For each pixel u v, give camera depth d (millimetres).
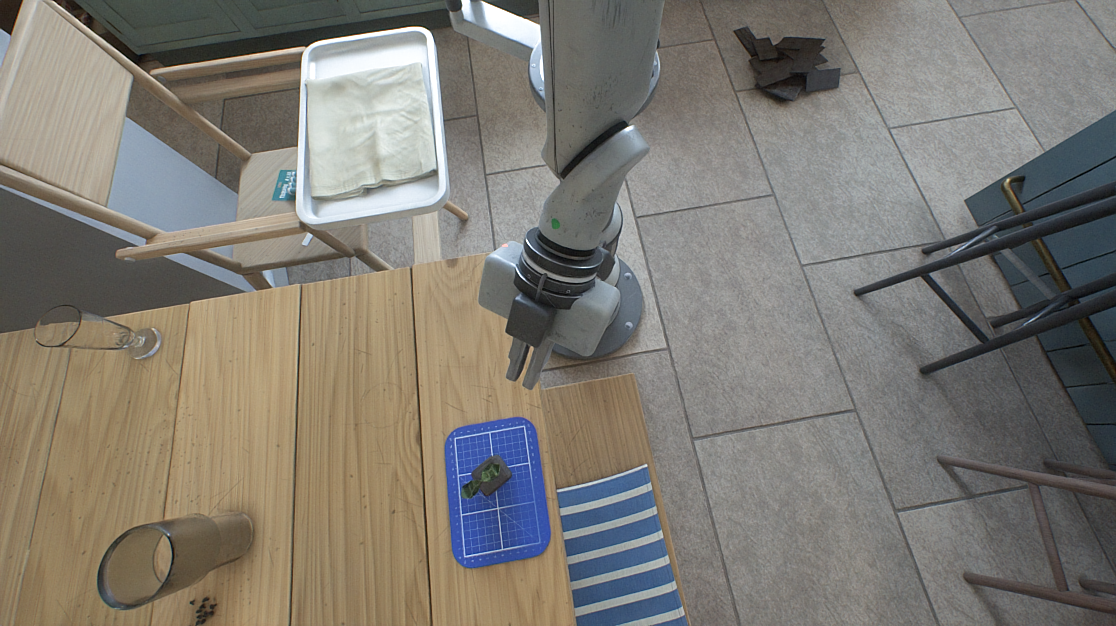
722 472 1211
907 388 1271
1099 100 1583
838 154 1539
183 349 590
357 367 574
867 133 1565
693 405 1272
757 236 1444
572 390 852
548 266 275
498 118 1634
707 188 1509
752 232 1449
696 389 1287
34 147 547
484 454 531
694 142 1573
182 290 1127
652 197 1504
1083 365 1186
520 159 1571
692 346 1329
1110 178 1065
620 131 229
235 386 570
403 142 699
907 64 1663
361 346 583
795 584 1119
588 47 172
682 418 1261
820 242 1431
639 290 1344
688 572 1135
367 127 709
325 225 656
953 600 1099
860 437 1231
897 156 1530
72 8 1803
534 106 1648
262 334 592
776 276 1396
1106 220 1086
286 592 491
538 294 285
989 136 1545
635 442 817
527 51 529
